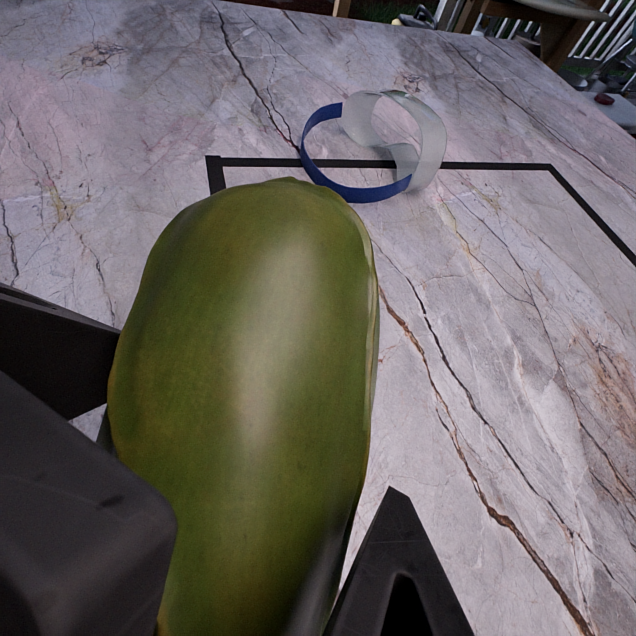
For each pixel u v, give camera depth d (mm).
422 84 654
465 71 726
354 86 600
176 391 58
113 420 59
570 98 744
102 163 389
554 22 1811
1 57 463
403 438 278
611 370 354
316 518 64
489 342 346
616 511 276
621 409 330
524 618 227
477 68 747
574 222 489
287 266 67
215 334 60
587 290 415
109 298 300
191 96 494
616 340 378
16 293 72
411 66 691
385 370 309
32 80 448
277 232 69
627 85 2930
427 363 320
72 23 545
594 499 278
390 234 407
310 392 63
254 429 58
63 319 70
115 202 361
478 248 422
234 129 468
